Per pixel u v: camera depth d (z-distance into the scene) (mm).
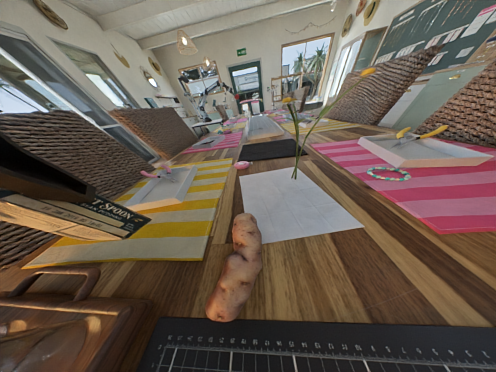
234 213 210
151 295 129
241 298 96
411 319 91
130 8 2123
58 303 114
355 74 615
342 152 338
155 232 201
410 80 412
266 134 608
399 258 123
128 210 122
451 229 136
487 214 143
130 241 192
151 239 189
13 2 1421
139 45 3056
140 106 2830
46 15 1606
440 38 1622
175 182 337
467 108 299
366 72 107
